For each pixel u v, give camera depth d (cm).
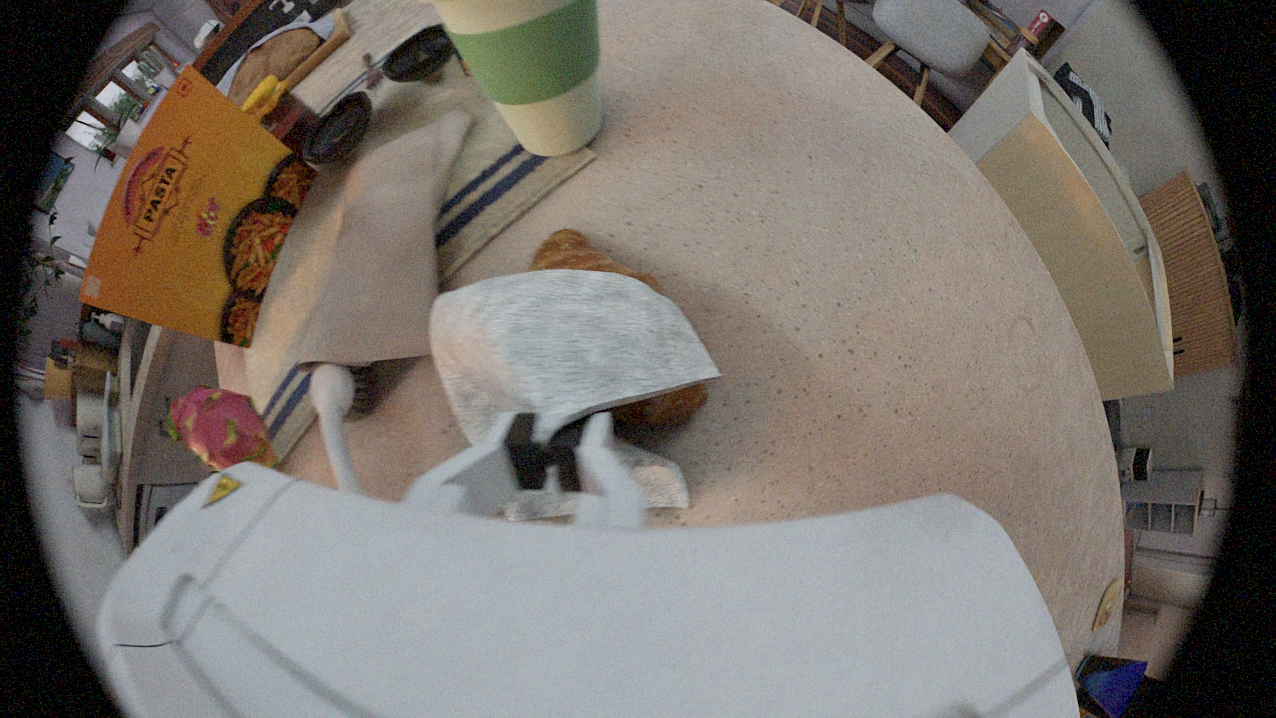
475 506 8.1
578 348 11.2
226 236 17.6
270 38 22.1
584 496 6.8
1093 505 14.9
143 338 36.7
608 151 23.6
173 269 12.5
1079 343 18.2
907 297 20.5
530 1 10.5
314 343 17.9
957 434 18.6
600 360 11.1
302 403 21.9
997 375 18.9
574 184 23.2
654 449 20.1
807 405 19.9
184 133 8.9
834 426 19.6
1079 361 17.9
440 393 21.5
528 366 10.3
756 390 20.2
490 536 5.1
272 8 26.1
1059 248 38.5
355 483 17.6
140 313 9.6
